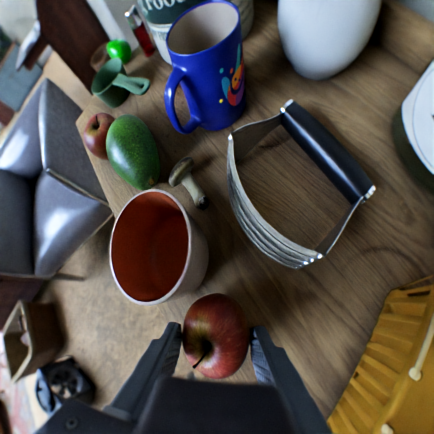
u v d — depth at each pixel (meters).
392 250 0.122
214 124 0.222
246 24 0.237
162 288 0.208
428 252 0.104
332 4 0.110
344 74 0.174
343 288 0.137
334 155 0.142
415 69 0.129
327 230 0.155
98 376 1.081
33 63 1.386
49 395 0.819
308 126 0.158
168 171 0.249
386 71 0.149
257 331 0.122
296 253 0.130
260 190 0.193
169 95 0.175
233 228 0.196
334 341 0.130
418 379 0.051
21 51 1.543
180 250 0.215
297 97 0.196
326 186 0.163
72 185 0.677
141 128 0.219
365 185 0.126
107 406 0.062
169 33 0.172
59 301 1.389
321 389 0.124
